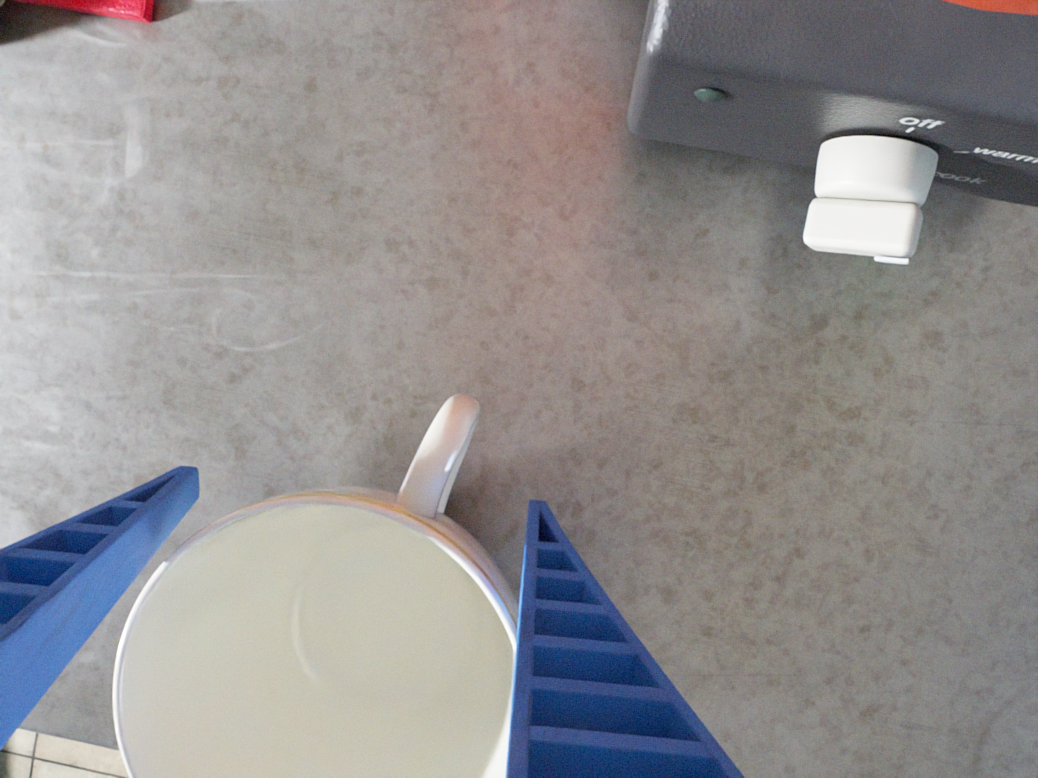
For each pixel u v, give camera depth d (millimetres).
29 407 237
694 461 226
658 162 222
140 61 229
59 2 224
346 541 223
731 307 223
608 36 221
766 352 223
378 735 219
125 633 170
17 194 233
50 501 238
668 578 229
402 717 222
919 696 226
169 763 182
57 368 236
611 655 135
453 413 171
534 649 135
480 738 201
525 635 137
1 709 124
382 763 212
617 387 226
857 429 223
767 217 221
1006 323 219
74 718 242
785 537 226
